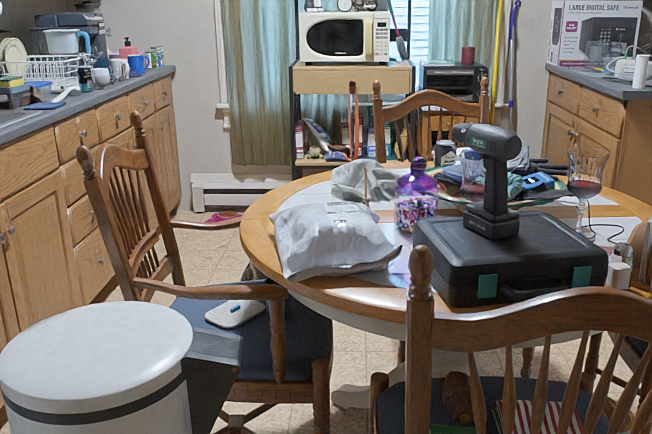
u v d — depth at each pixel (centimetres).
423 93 231.2
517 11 352.6
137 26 364.9
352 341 247.0
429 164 206.2
